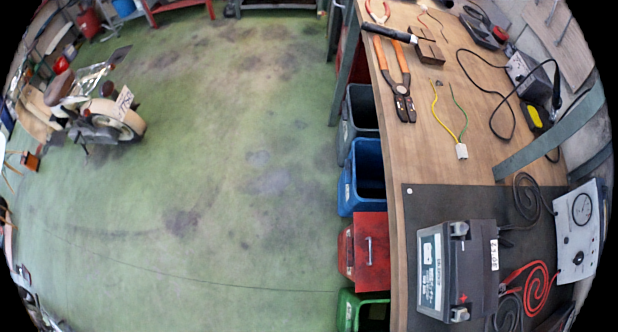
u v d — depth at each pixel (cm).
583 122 11.8
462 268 18.0
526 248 25.9
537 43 37.8
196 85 145.8
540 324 19.2
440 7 53.9
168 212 111.1
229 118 134.8
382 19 45.3
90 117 92.9
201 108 137.8
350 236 78.0
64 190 111.6
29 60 95.1
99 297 87.6
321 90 144.7
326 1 177.4
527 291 22.8
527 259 25.1
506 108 38.0
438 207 29.0
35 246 89.8
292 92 143.5
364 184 116.3
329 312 94.8
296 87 145.3
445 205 29.1
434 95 37.5
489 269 17.7
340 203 105.3
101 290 89.6
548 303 20.8
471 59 43.5
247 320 92.2
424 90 37.8
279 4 165.1
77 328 73.8
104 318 82.7
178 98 141.3
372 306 88.5
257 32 169.8
